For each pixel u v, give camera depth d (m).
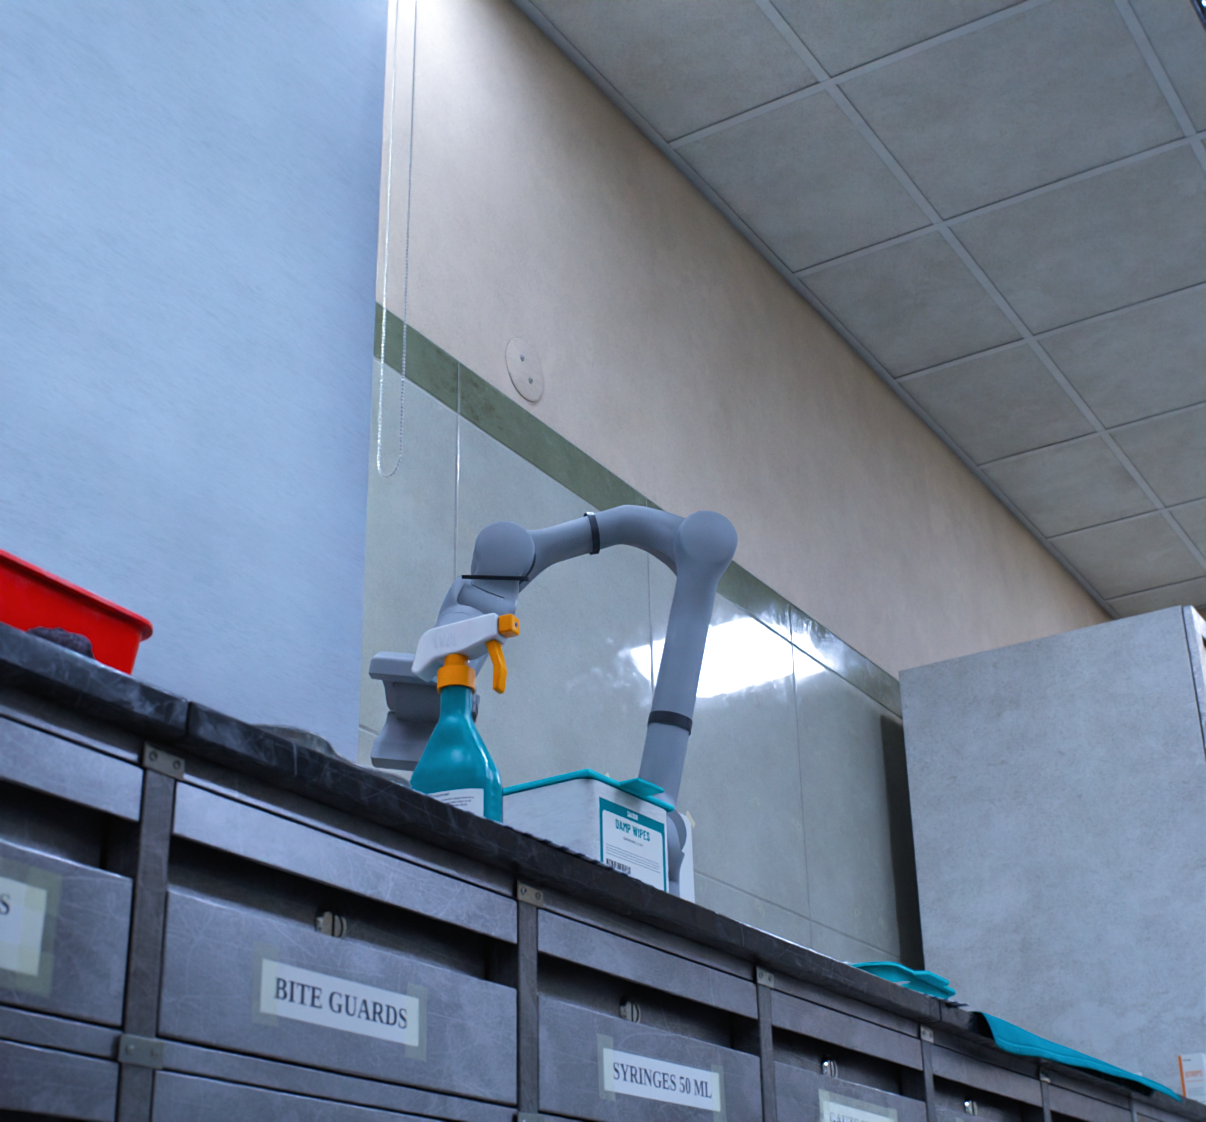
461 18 3.269
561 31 3.552
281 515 2.371
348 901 1.258
